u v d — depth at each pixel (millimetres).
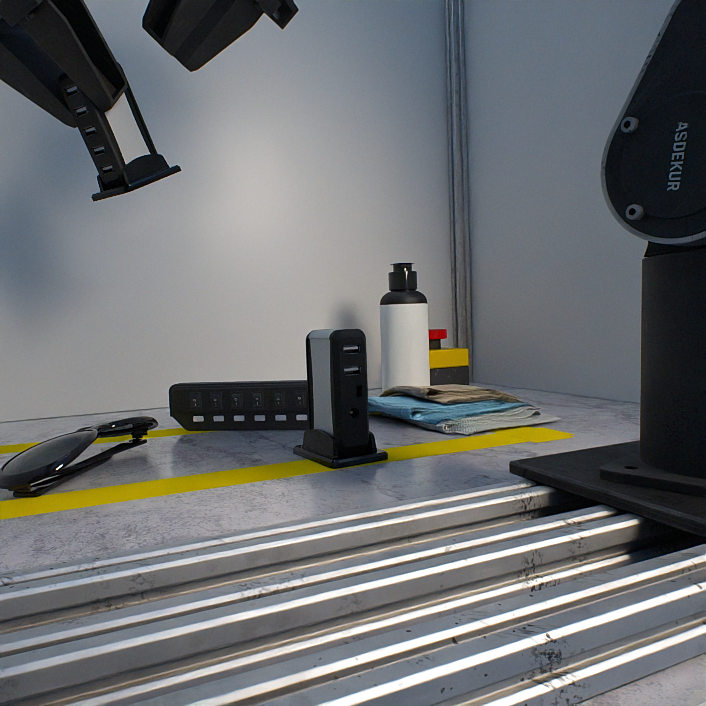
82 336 665
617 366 628
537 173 719
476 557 186
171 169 475
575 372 682
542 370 730
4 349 634
